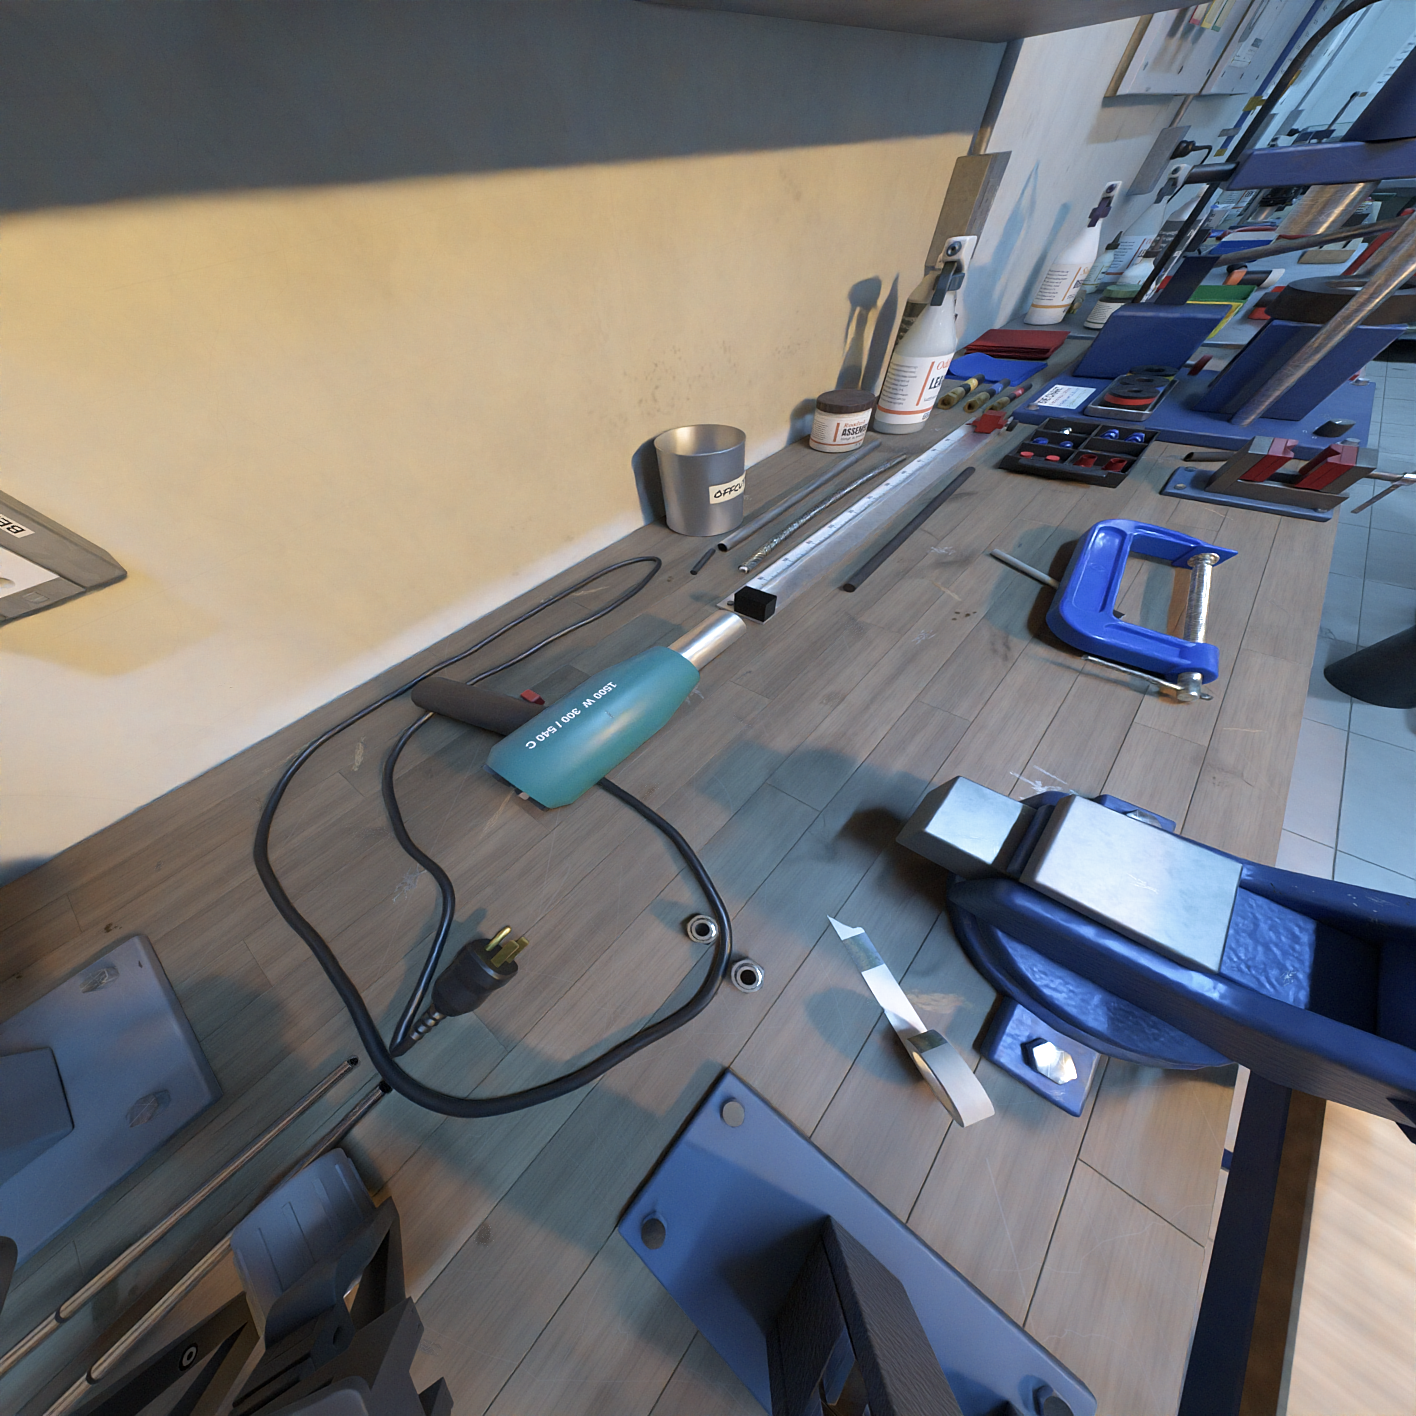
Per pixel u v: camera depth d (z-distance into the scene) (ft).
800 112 1.302
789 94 1.248
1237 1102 2.505
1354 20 6.341
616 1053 0.733
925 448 2.169
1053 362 2.850
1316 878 0.575
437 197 0.876
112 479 0.799
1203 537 1.553
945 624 1.363
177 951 0.905
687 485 1.582
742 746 1.129
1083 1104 0.647
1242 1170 0.759
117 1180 0.678
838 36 1.248
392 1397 0.359
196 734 1.151
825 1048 0.734
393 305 0.926
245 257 0.756
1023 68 1.887
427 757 1.178
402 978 0.845
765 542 1.730
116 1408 0.434
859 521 1.759
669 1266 0.584
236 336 0.801
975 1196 0.620
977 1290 0.560
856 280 1.944
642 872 0.942
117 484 0.806
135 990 0.843
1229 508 1.656
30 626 0.835
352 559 1.165
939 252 2.182
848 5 1.049
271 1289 0.537
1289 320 1.780
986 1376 0.516
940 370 2.016
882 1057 0.722
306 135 0.727
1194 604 1.264
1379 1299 0.612
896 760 1.071
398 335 0.960
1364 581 5.145
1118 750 1.047
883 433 2.320
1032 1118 0.665
